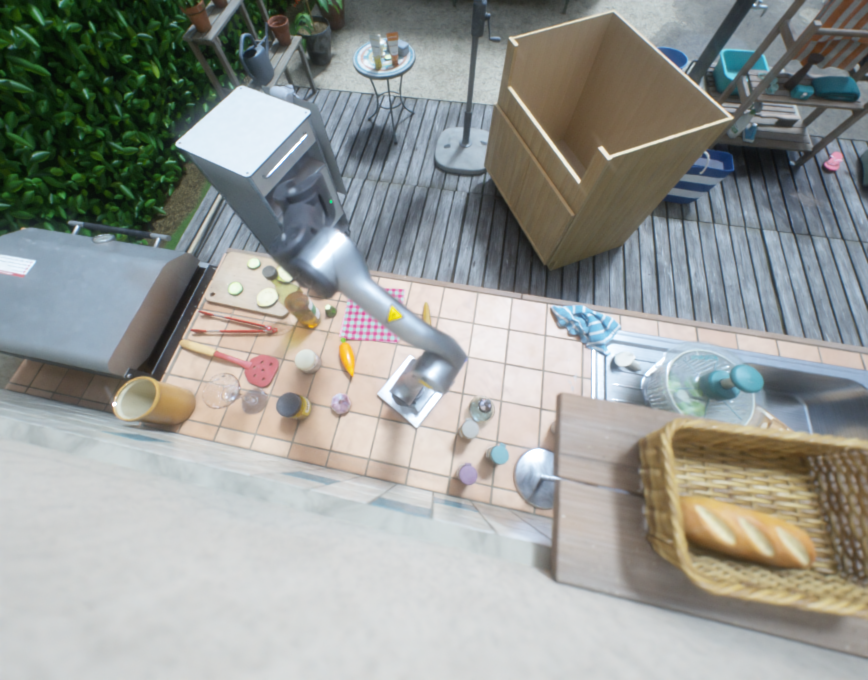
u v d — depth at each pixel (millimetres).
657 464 392
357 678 167
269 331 1019
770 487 420
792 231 2178
